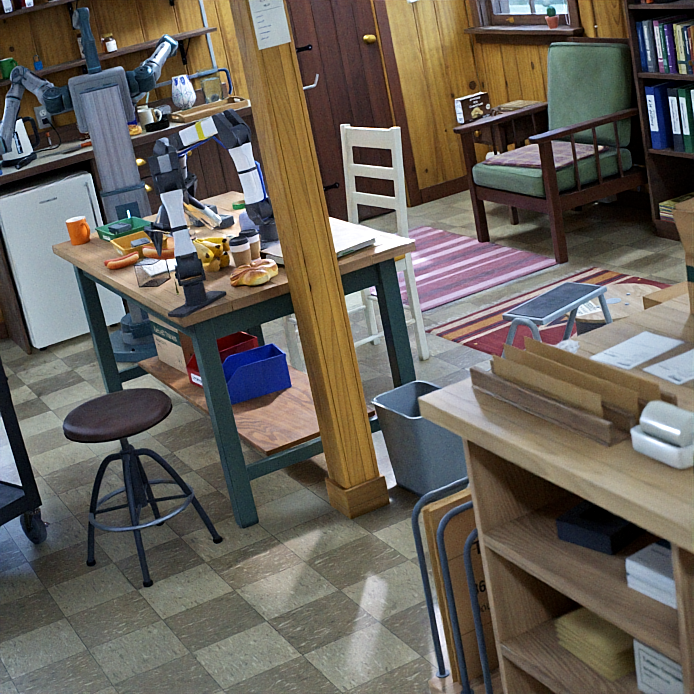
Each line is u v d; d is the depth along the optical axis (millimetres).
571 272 5908
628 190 6738
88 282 5067
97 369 5932
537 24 7081
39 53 6529
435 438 3935
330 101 7316
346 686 3152
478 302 5763
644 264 5810
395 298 4162
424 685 3090
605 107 6162
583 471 1984
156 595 3784
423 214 7465
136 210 5784
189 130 4400
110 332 6456
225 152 6527
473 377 2384
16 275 6182
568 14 6635
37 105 6579
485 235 6636
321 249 3777
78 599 3850
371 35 7280
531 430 2167
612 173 6148
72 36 6583
